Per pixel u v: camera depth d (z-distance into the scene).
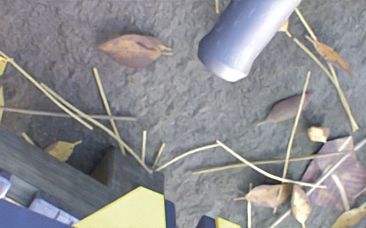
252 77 1.106
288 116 1.120
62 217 0.867
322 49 1.083
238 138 1.134
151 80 1.101
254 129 1.131
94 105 1.109
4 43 1.075
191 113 1.119
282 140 1.138
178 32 1.081
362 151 1.148
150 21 1.075
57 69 1.090
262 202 1.157
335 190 1.163
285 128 1.132
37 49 1.080
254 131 1.132
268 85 1.111
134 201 0.135
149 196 0.138
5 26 1.068
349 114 1.108
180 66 1.097
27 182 0.880
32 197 0.877
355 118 1.132
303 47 1.081
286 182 1.159
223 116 1.122
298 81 1.111
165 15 1.073
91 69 1.093
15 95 1.100
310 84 1.113
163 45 1.077
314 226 1.183
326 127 1.134
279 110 1.114
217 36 0.540
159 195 0.140
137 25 1.076
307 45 1.095
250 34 0.534
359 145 1.141
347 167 1.149
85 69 1.092
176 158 1.134
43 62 1.086
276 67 1.103
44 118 1.112
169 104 1.113
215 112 1.120
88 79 1.097
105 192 0.958
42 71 1.090
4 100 1.101
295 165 1.151
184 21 1.077
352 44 1.097
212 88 1.109
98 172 1.109
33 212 0.085
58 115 1.095
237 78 0.549
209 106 1.117
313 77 1.110
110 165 1.082
